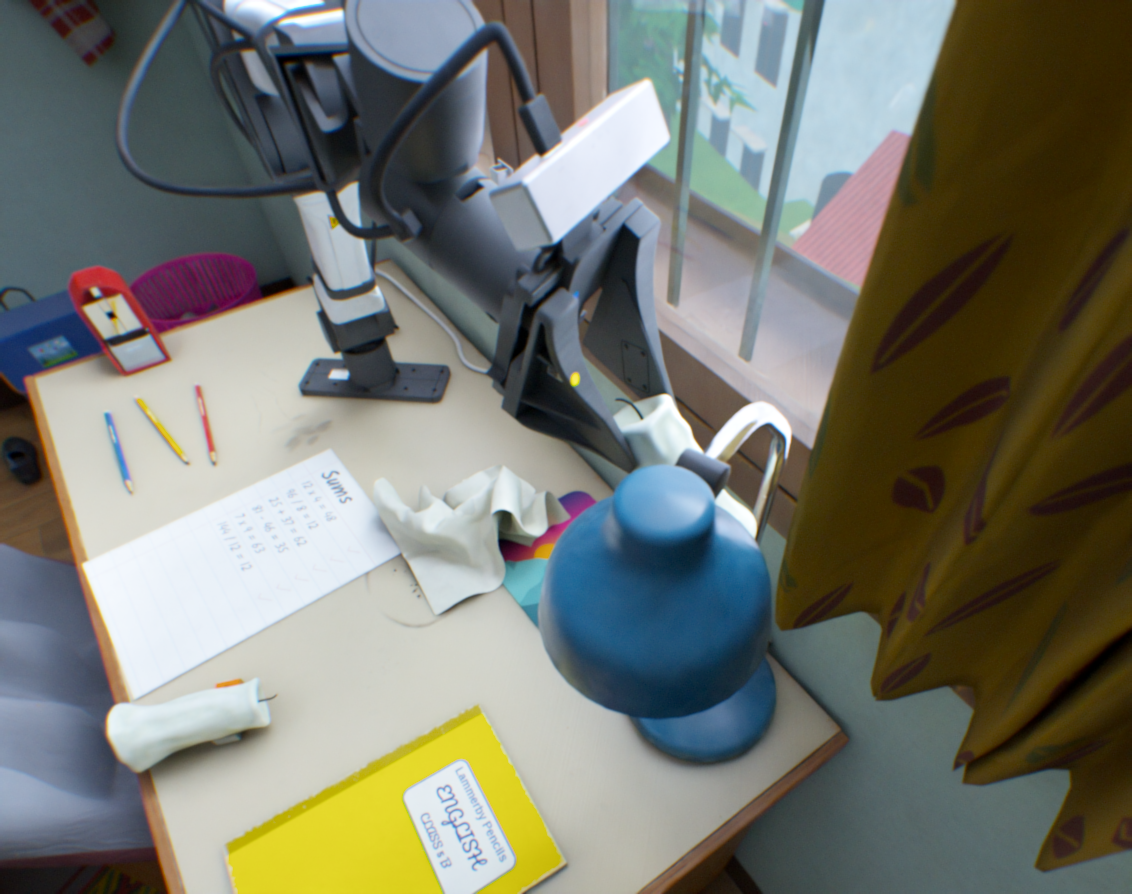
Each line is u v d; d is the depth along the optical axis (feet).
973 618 1.116
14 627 2.698
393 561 2.372
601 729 1.996
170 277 6.612
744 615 0.953
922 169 0.627
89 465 2.660
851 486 1.041
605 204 1.089
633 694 0.967
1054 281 0.839
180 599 2.275
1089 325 0.621
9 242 5.728
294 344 3.135
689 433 1.279
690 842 1.803
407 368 2.970
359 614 2.239
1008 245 0.769
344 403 2.883
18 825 2.030
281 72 1.083
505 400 1.229
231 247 6.751
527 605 2.248
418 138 0.942
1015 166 0.674
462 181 1.082
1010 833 1.627
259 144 1.696
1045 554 0.992
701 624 0.921
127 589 2.299
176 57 5.566
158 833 1.820
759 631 0.986
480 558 2.328
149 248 6.349
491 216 1.080
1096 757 1.182
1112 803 0.977
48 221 5.786
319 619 2.228
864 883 2.470
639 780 1.904
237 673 2.108
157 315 6.379
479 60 0.888
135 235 6.217
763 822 3.068
